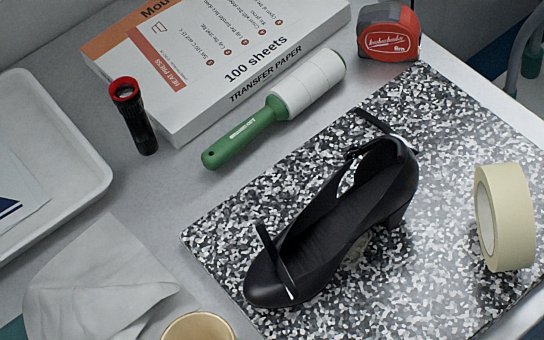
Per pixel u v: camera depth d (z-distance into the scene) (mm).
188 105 1060
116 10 1237
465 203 935
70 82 1162
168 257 970
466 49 2094
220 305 924
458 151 978
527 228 796
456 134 993
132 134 1030
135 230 999
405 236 920
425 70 1058
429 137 995
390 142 860
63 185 1053
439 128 1001
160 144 1073
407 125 1011
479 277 878
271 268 876
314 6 1135
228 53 1104
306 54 1130
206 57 1105
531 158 958
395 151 879
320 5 1134
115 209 1022
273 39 1108
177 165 1049
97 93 1142
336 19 1131
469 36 2061
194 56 1109
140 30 1154
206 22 1145
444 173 962
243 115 1082
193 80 1084
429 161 975
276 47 1099
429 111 1019
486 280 875
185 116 1050
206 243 951
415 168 842
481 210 891
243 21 1136
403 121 1015
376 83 1083
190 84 1081
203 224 967
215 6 1161
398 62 1099
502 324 865
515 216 796
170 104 1065
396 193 846
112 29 1164
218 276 924
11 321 948
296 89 1037
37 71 1184
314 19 1120
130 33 1153
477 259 891
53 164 1075
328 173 985
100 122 1110
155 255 975
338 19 1134
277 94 1035
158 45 1131
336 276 903
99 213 1022
